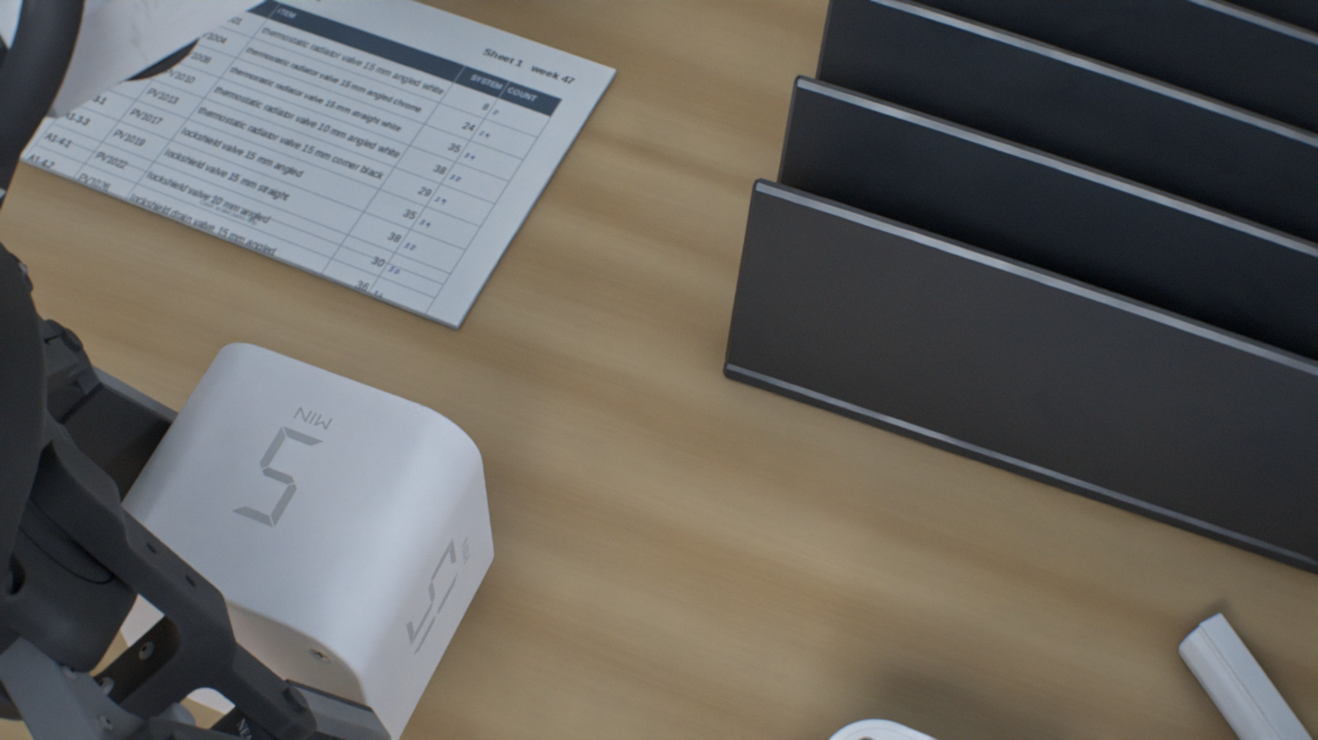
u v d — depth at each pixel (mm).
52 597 263
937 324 455
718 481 482
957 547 475
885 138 457
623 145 548
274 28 565
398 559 354
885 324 462
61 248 514
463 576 389
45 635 261
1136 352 437
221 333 500
